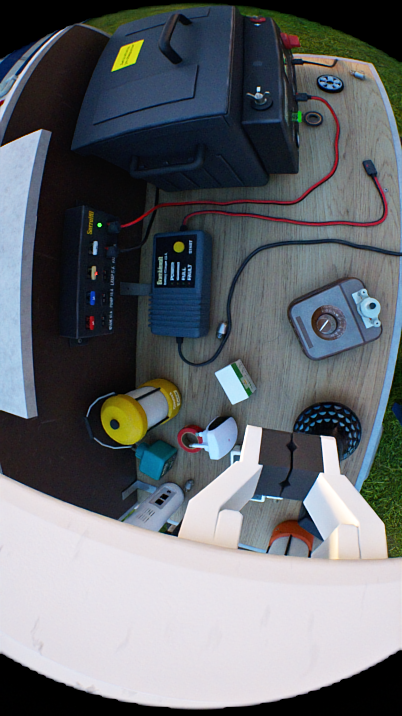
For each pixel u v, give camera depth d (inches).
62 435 16.85
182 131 10.45
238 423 20.67
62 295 15.11
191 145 12.00
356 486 17.70
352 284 14.04
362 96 12.59
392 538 42.76
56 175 12.99
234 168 14.51
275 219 17.08
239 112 10.00
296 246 17.07
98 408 19.82
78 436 18.21
